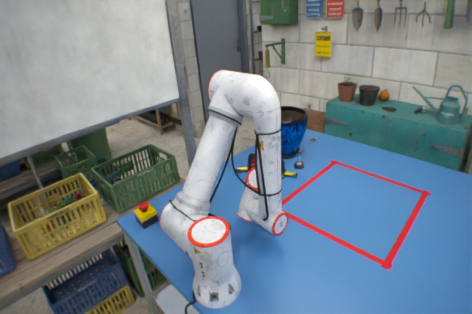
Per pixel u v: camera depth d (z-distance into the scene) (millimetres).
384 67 1799
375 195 1183
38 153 3116
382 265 862
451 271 803
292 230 1041
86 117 1087
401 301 743
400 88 1775
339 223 1053
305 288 819
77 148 2820
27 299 1668
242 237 1029
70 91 1020
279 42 2255
